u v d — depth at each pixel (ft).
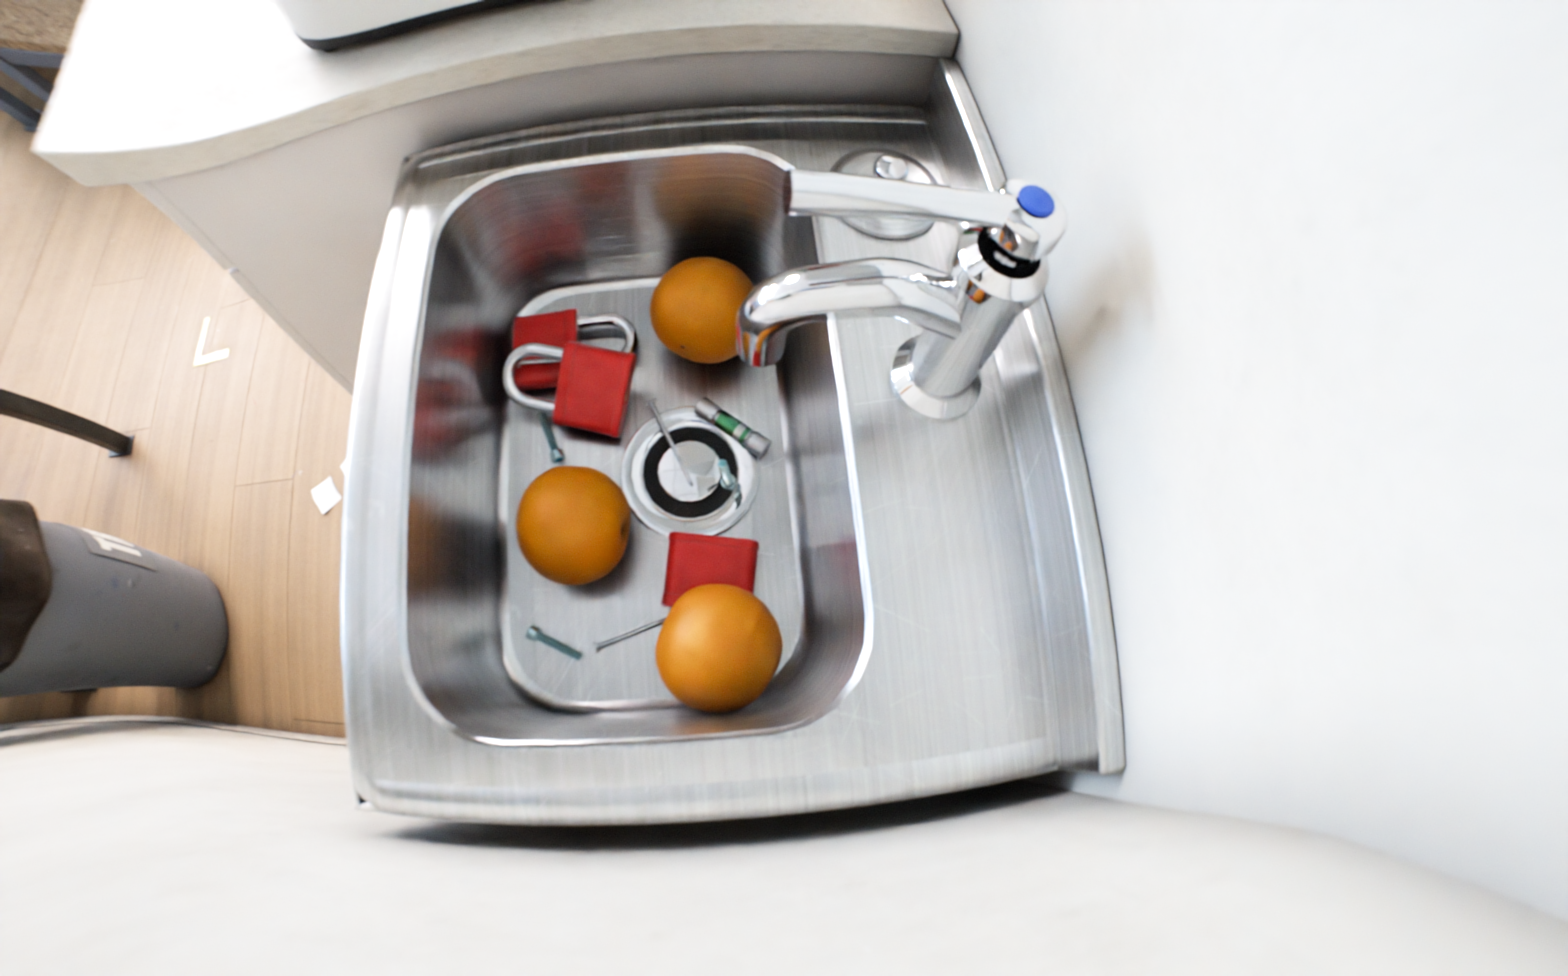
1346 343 0.424
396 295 1.187
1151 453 0.792
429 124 1.277
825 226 1.240
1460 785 0.351
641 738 1.009
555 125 1.297
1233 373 0.604
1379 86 0.367
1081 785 0.989
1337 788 0.436
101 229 4.474
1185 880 0.455
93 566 2.461
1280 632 0.539
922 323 0.894
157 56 1.124
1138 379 0.805
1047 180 0.960
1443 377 0.346
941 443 1.133
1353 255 0.401
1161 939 0.359
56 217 4.497
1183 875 0.469
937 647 1.046
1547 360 0.303
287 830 0.869
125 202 4.562
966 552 1.086
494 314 1.527
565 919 0.619
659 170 1.328
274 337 4.162
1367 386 0.407
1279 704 0.530
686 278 1.403
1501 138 0.317
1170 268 0.691
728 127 1.304
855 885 0.707
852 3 1.146
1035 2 0.825
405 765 0.969
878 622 1.054
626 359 1.445
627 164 1.301
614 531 1.309
